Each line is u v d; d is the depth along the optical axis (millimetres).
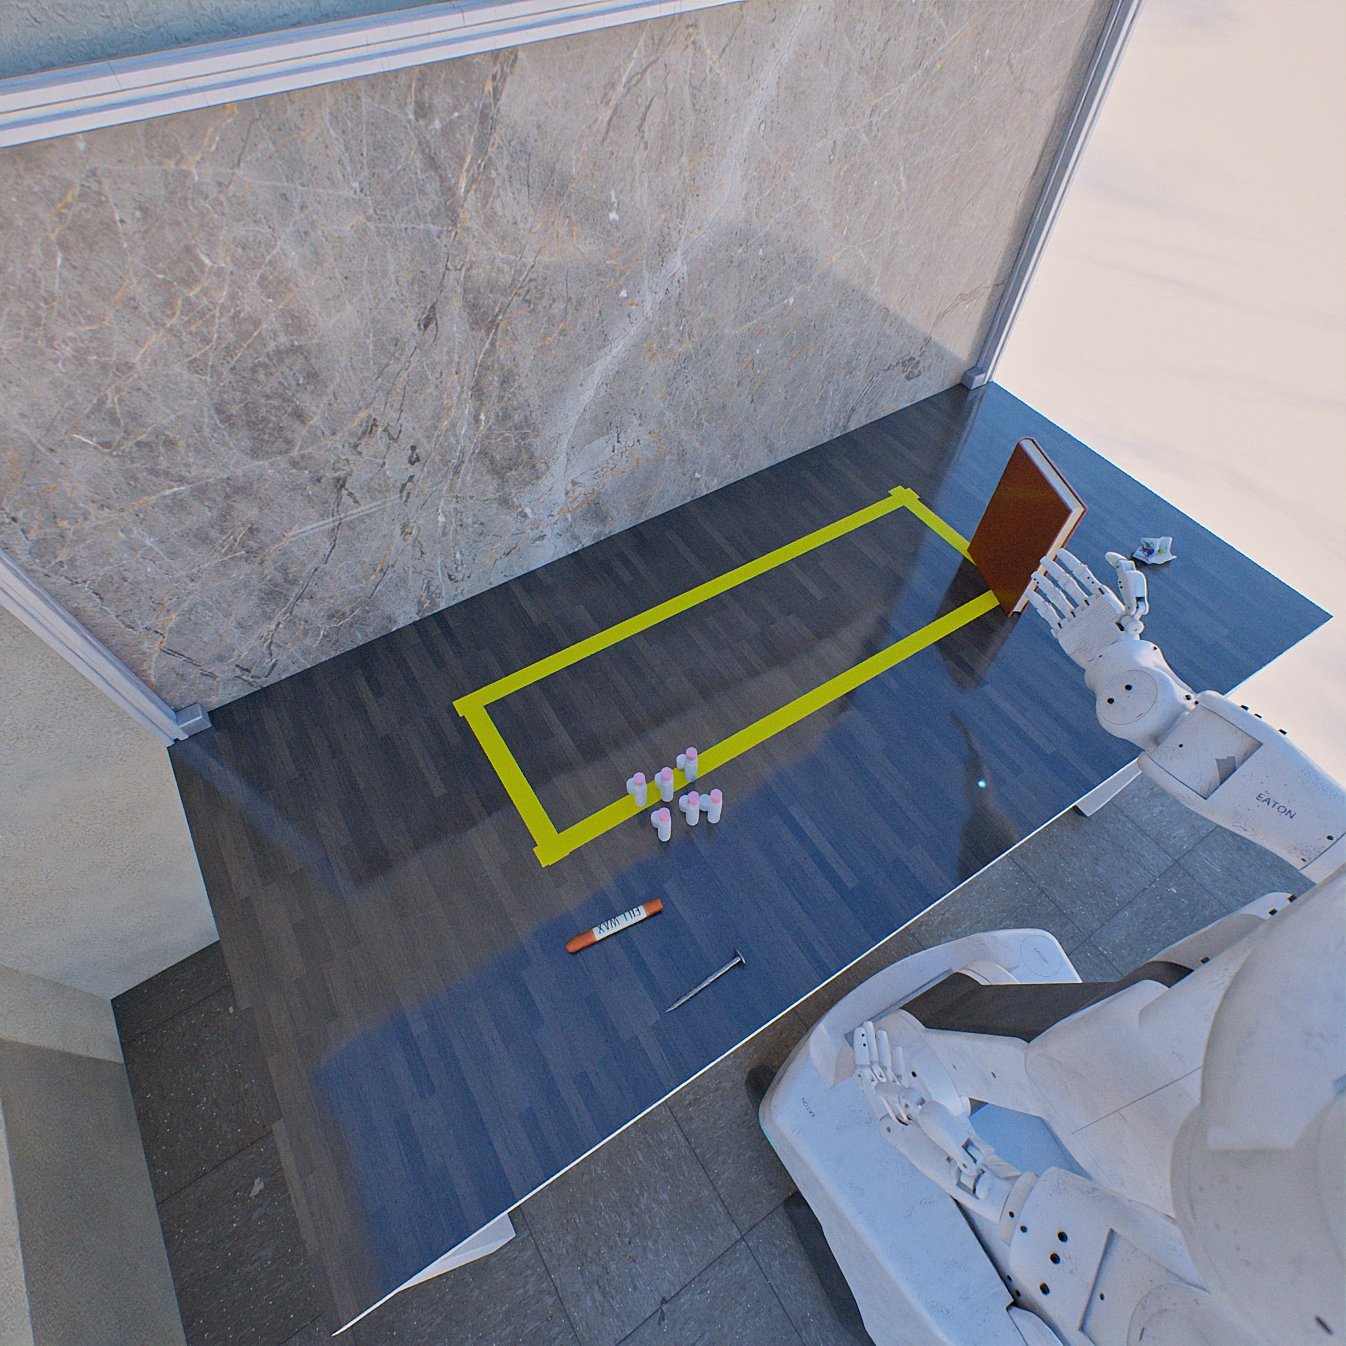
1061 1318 496
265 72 579
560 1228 1291
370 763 985
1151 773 697
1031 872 1653
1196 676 1068
